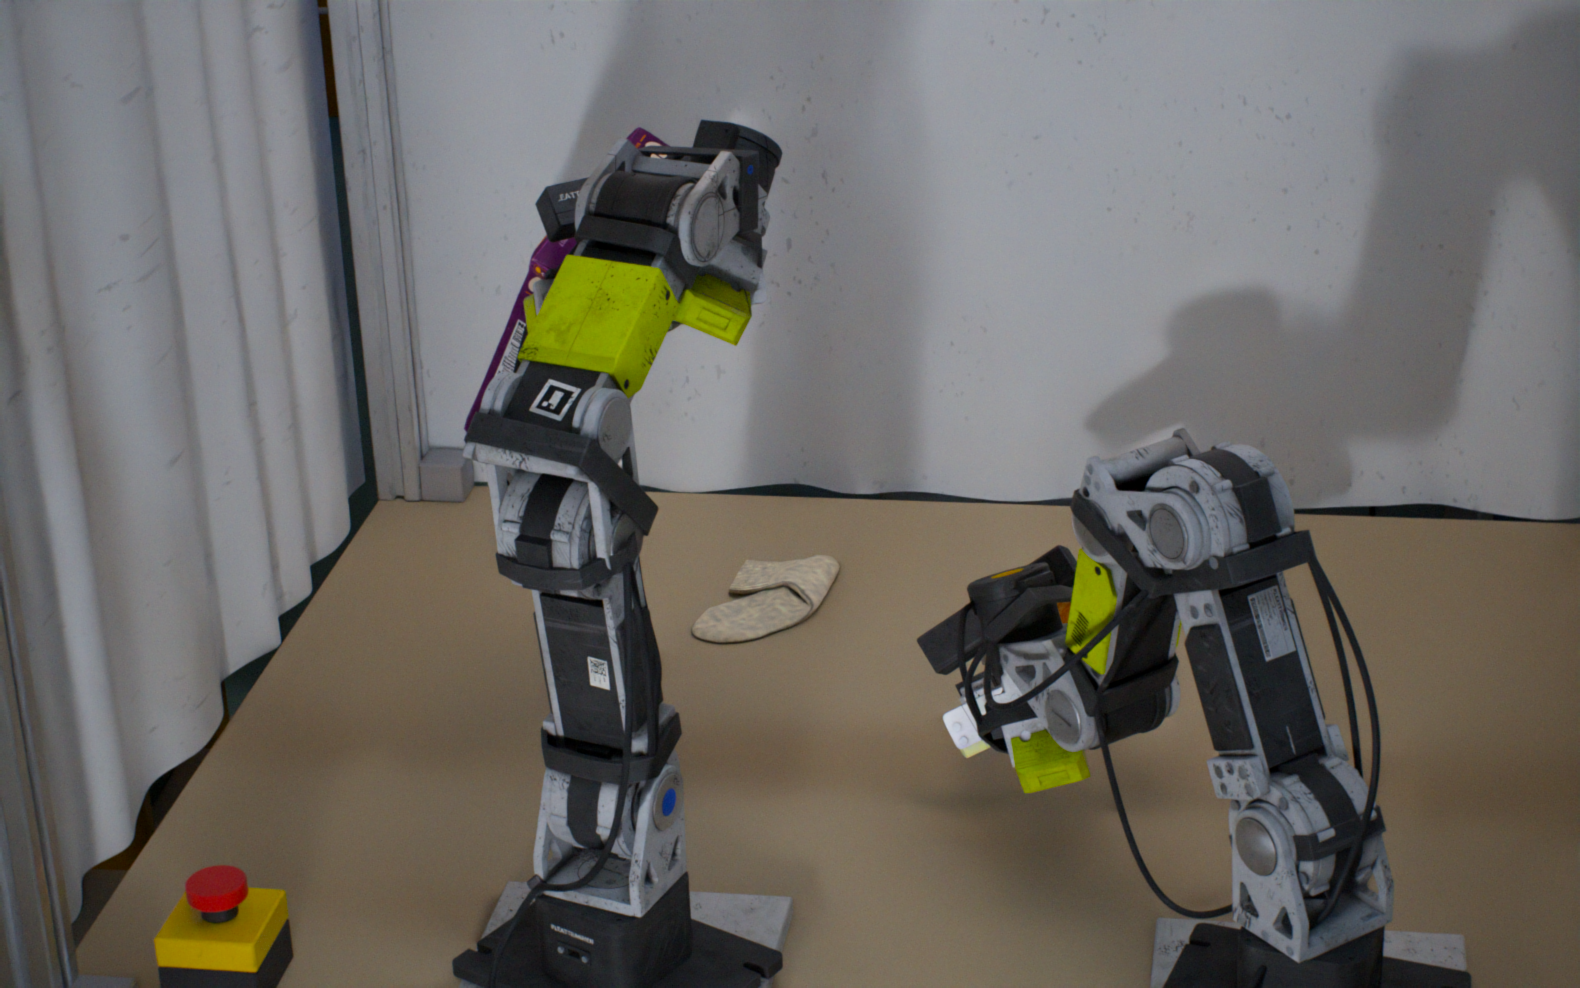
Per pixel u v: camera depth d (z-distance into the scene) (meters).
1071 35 2.469
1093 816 2.146
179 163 2.236
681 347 2.626
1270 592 1.839
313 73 2.551
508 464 1.760
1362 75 2.442
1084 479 1.880
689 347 2.626
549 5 2.533
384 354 2.639
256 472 2.378
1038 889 2.061
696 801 2.187
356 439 2.705
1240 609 1.827
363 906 2.074
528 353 1.792
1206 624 1.831
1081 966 1.974
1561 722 2.244
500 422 1.763
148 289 2.149
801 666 2.371
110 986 1.931
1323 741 1.847
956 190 2.537
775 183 2.574
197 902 1.948
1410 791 2.161
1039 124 2.497
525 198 2.608
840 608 2.461
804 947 2.007
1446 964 1.935
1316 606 2.432
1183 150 2.499
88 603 2.076
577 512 1.774
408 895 2.085
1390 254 2.504
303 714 2.330
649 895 1.903
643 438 2.680
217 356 2.313
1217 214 2.515
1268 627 1.836
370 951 2.022
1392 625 2.397
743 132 1.910
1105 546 1.872
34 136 1.978
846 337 2.605
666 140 2.551
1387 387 2.554
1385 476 2.589
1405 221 2.493
